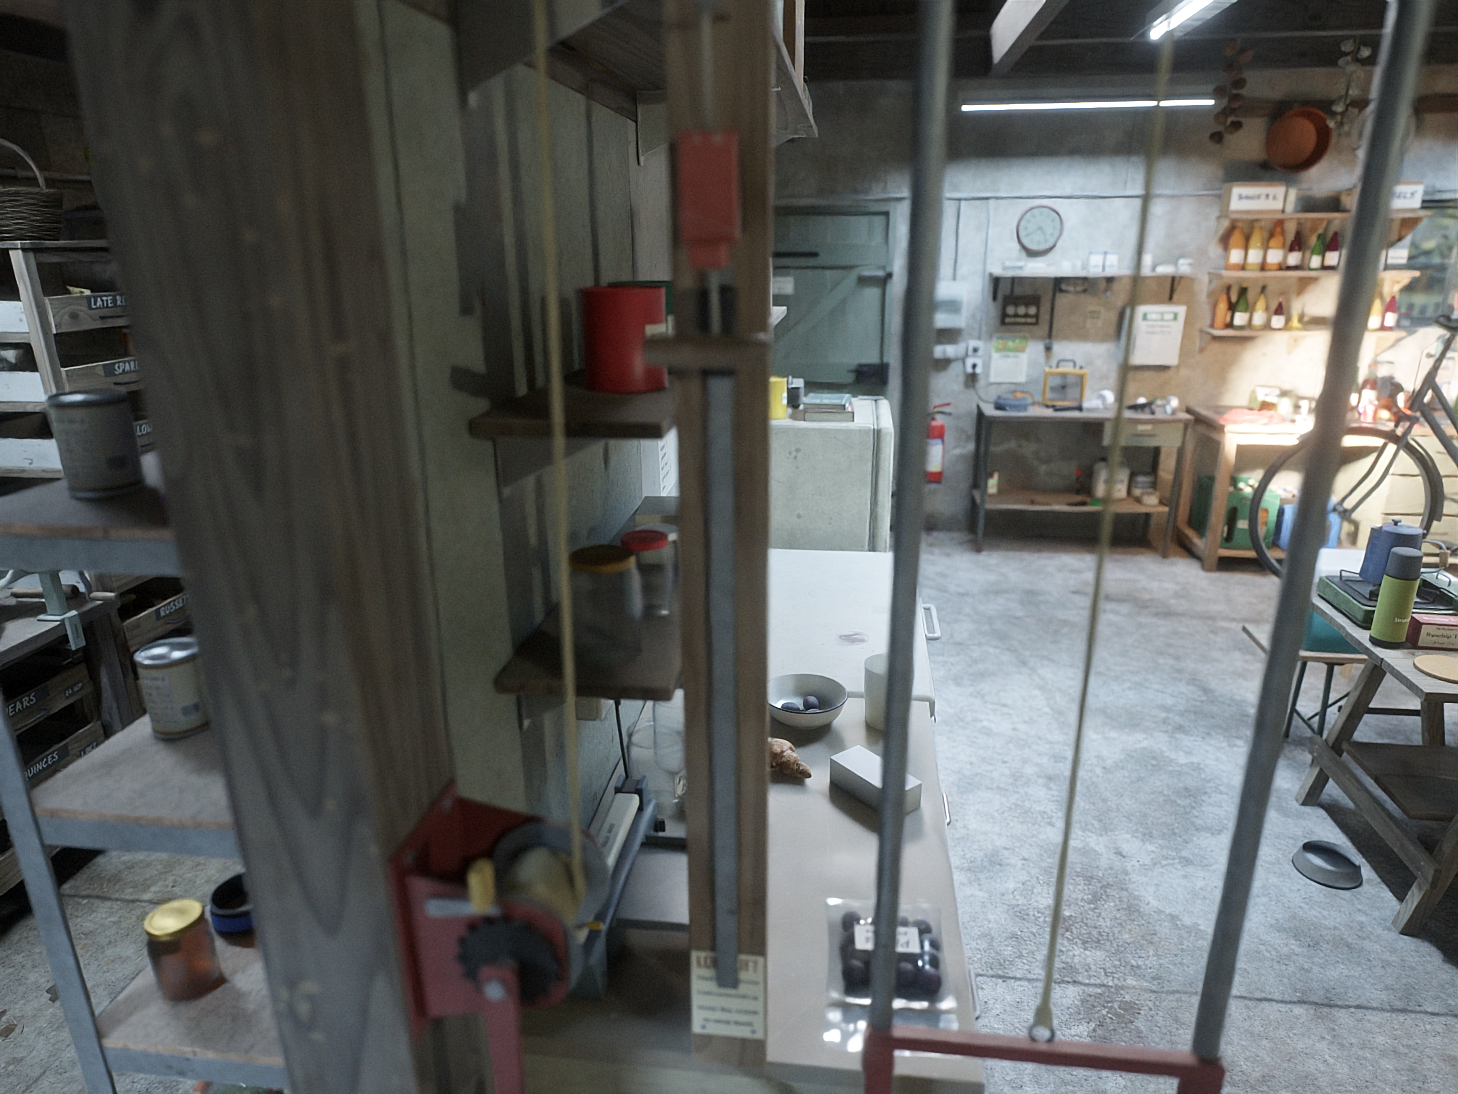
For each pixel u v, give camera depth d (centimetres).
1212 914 261.5
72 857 289.4
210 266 65.1
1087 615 468.9
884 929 97.4
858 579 273.0
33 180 323.3
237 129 61.9
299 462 69.0
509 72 112.8
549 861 90.6
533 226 122.9
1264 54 440.4
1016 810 309.6
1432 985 236.2
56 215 279.4
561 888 88.1
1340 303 73.8
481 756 111.4
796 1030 117.5
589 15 96.3
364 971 84.3
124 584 294.0
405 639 82.4
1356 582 277.6
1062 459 580.3
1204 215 527.0
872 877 145.6
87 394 105.9
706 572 92.2
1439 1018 226.3
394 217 86.2
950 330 564.3
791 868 147.8
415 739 85.0
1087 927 256.9
